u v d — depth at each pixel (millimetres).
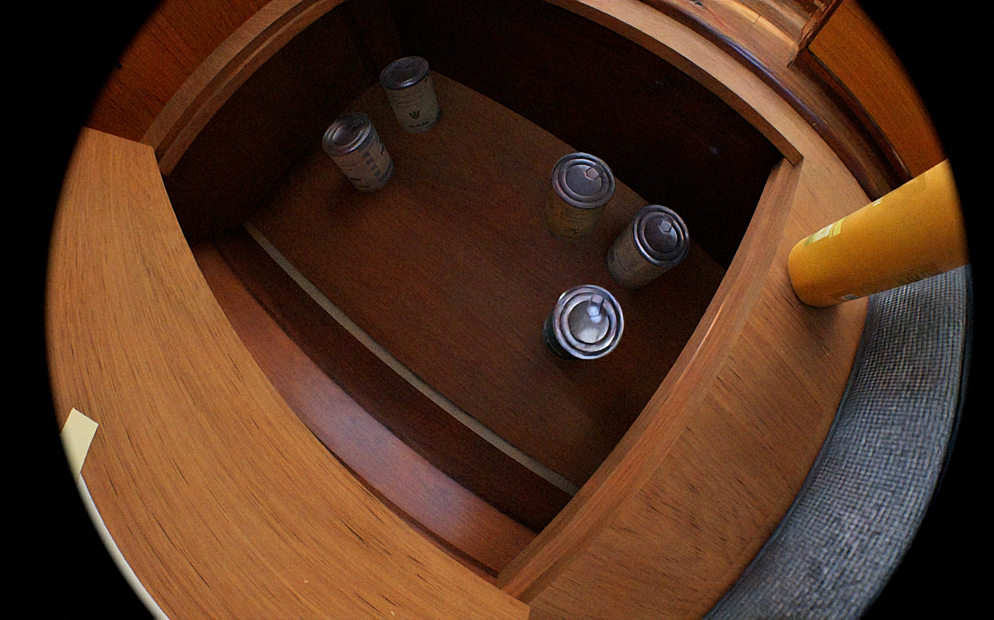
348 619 71
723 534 135
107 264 82
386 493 310
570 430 415
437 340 435
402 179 475
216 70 205
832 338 152
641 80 287
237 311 363
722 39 186
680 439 146
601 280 447
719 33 184
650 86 287
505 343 434
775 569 104
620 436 412
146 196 141
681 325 435
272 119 387
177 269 136
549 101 420
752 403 148
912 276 69
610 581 133
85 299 60
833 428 136
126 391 65
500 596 123
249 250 440
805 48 488
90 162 84
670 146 343
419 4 358
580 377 426
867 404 112
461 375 428
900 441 74
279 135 422
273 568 70
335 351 403
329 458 136
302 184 479
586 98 369
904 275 73
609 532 139
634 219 345
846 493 94
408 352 433
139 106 166
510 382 426
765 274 161
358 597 83
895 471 69
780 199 185
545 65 358
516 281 447
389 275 450
